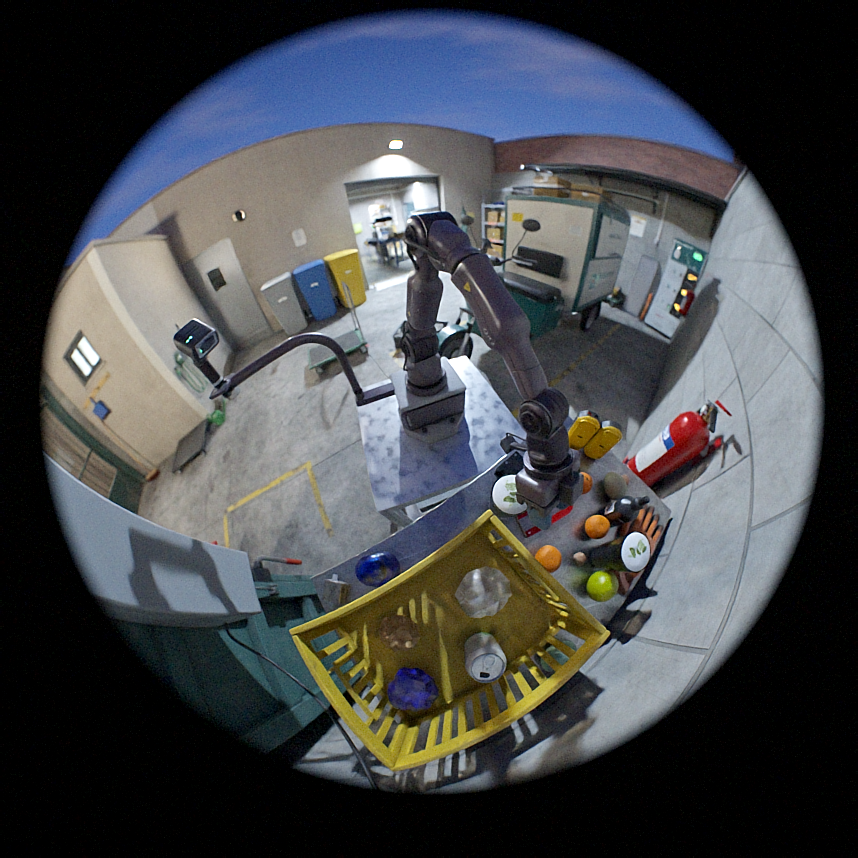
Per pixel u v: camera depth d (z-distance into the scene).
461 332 1.721
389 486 0.614
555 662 0.143
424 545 0.408
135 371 0.948
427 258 0.277
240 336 3.040
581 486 0.223
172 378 1.346
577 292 1.578
